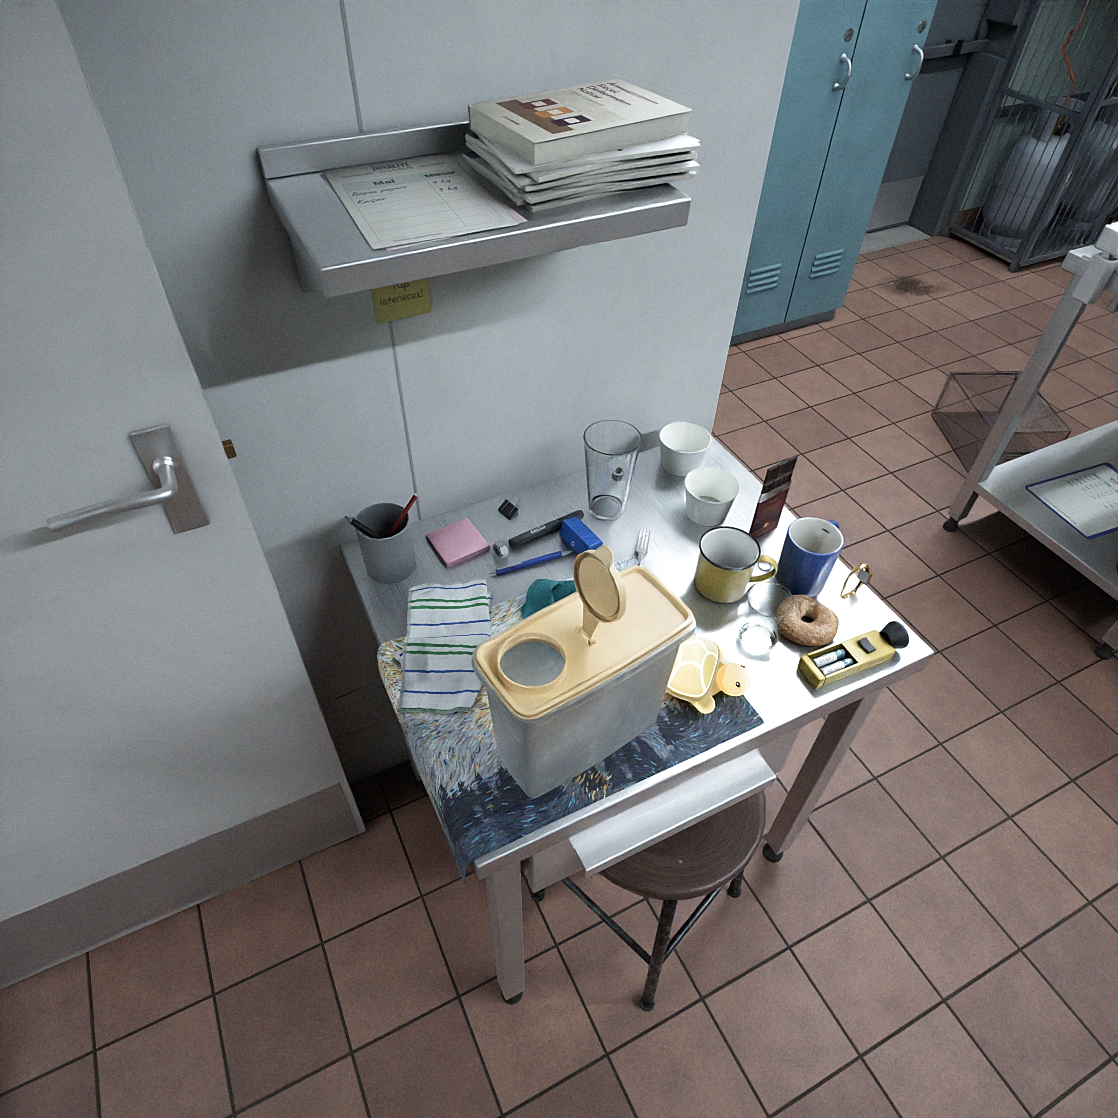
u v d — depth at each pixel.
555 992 1.443
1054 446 2.301
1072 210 3.387
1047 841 1.663
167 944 1.488
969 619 2.090
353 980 1.451
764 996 1.444
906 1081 1.355
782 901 1.565
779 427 2.676
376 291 0.977
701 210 1.119
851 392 2.832
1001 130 3.505
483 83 0.871
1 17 0.573
